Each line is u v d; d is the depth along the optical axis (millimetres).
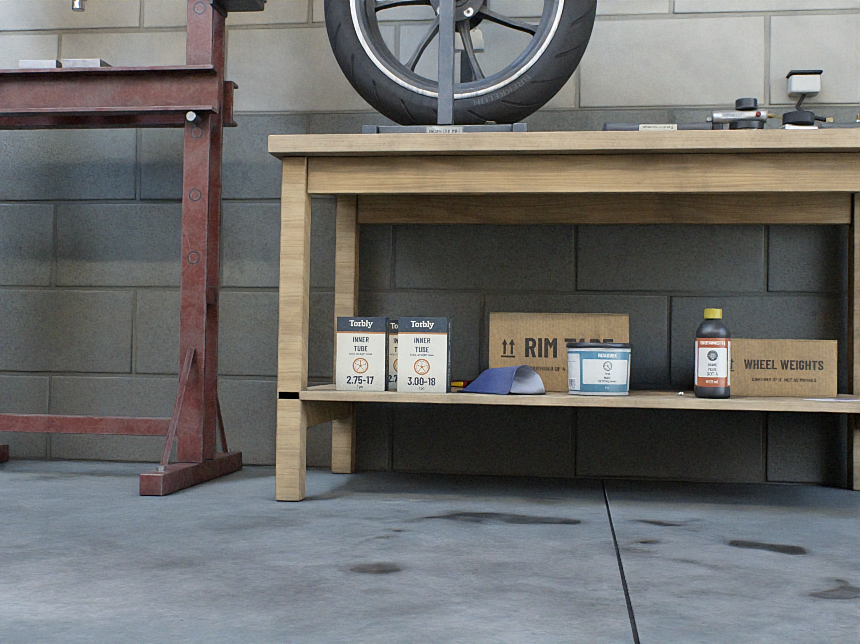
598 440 2575
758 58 2552
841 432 2499
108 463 2725
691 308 2554
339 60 2328
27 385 2776
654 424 2558
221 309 2712
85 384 2755
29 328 2779
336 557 1536
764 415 2528
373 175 2096
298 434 2090
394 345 2311
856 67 2520
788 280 2526
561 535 1755
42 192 2787
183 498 2113
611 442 2570
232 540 1658
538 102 2275
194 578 1380
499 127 2096
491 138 2027
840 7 2530
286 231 2106
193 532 1725
